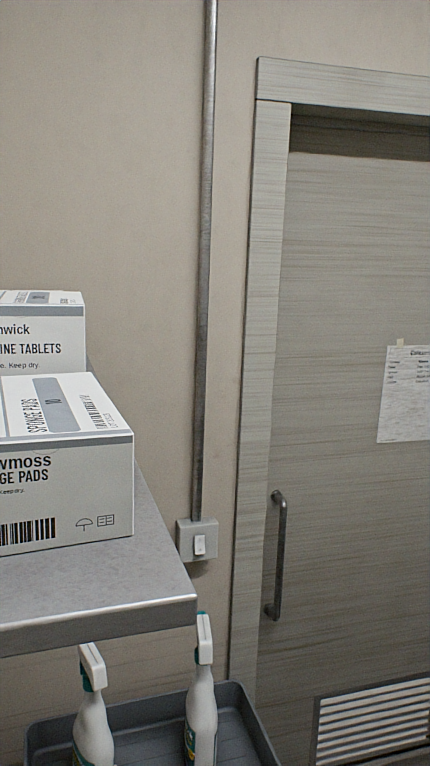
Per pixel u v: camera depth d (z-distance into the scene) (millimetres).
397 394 1426
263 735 1122
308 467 1403
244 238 1100
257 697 1525
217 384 1156
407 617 1612
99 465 377
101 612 321
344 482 1444
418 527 1547
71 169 985
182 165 1036
